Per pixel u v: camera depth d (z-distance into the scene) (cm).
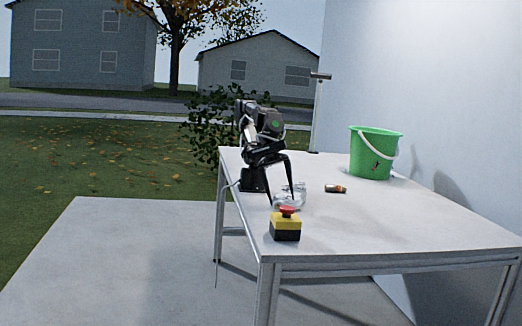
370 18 237.2
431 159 174.7
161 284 197.7
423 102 181.9
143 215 292.6
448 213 129.0
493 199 134.0
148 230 265.6
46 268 194.9
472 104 147.0
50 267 196.8
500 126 131.4
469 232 110.8
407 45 195.5
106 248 230.0
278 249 89.2
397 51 205.7
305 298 198.6
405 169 196.7
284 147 114.4
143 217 288.5
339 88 286.3
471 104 147.6
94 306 169.1
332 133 297.5
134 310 171.3
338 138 285.7
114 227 263.3
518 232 120.5
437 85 170.6
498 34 130.6
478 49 142.3
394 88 209.2
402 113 200.8
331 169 183.3
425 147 179.8
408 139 194.7
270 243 92.2
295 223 93.4
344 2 278.1
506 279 108.7
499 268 128.0
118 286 189.7
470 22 146.1
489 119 137.2
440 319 158.8
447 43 162.2
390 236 103.2
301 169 176.9
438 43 168.9
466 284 145.0
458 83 155.6
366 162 168.4
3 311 151.0
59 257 209.5
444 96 165.5
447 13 161.0
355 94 259.0
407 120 196.0
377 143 164.4
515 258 104.6
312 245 93.2
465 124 151.4
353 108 261.7
